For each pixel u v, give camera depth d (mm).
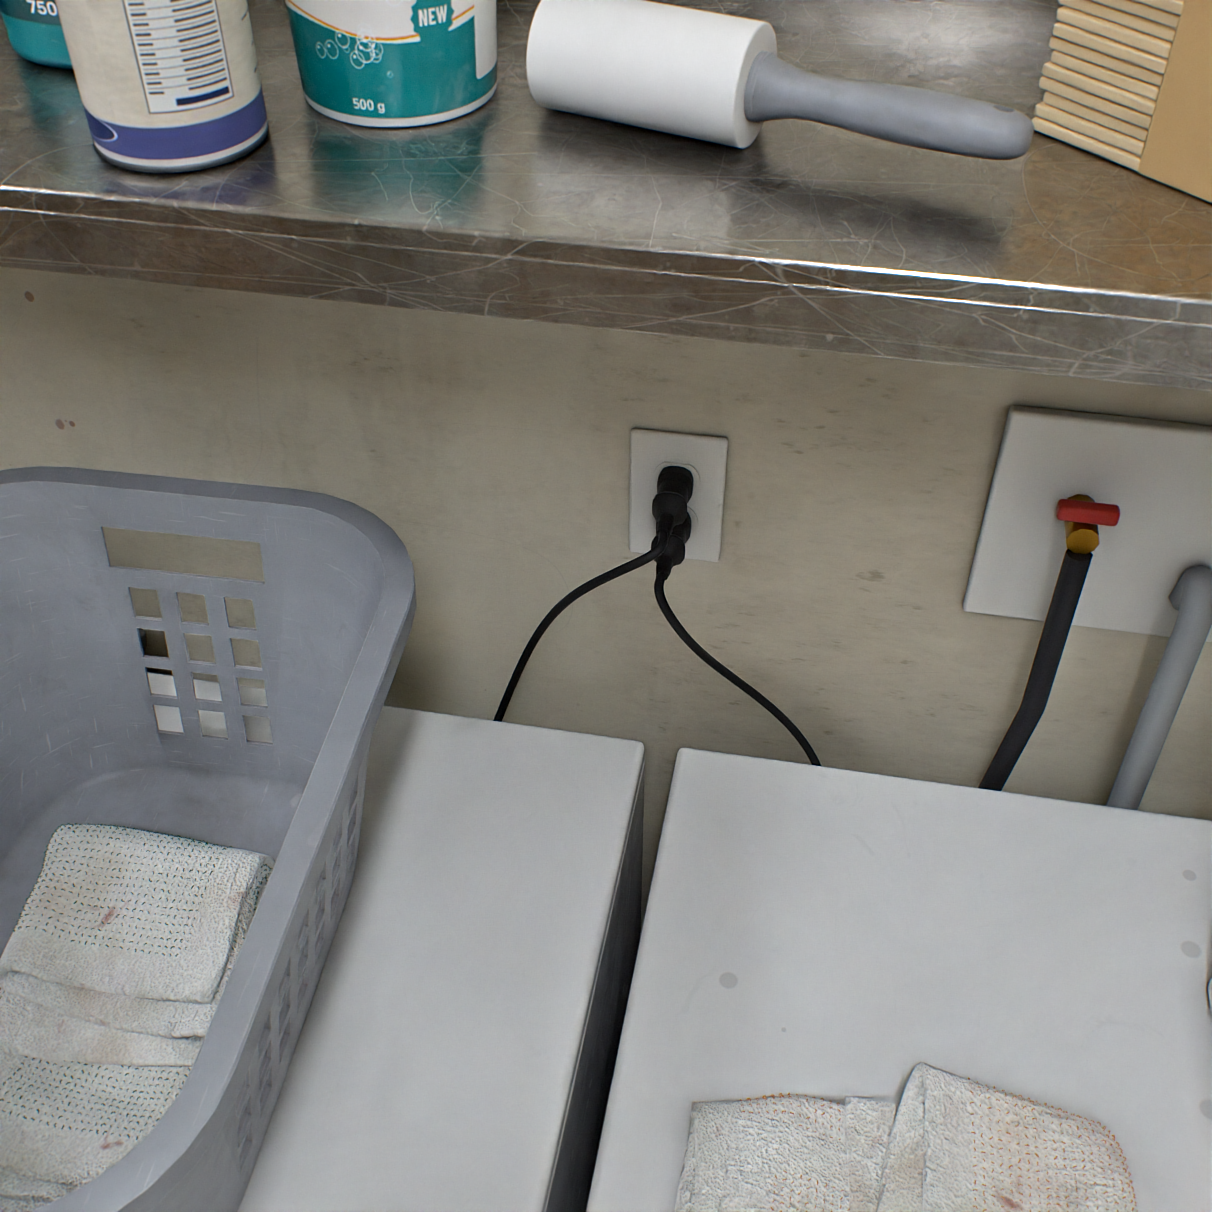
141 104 565
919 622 1052
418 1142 825
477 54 620
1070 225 561
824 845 989
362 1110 839
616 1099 846
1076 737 1106
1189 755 1097
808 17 728
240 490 896
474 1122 834
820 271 539
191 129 576
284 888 669
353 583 890
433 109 620
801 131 624
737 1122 815
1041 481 931
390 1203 798
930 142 565
